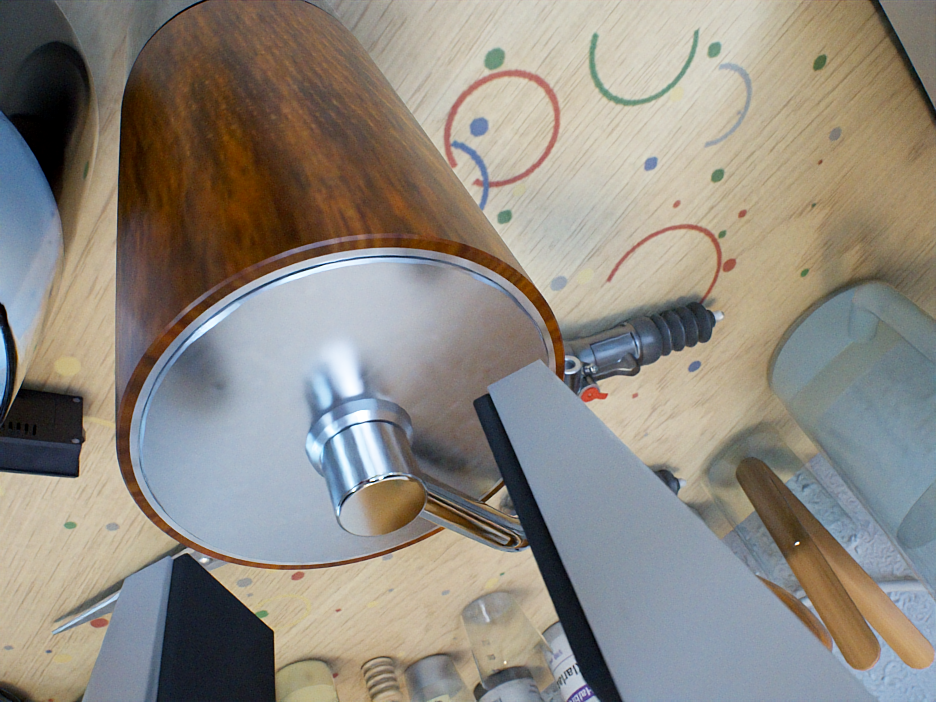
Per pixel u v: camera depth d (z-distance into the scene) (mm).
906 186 339
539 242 285
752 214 315
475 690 531
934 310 421
